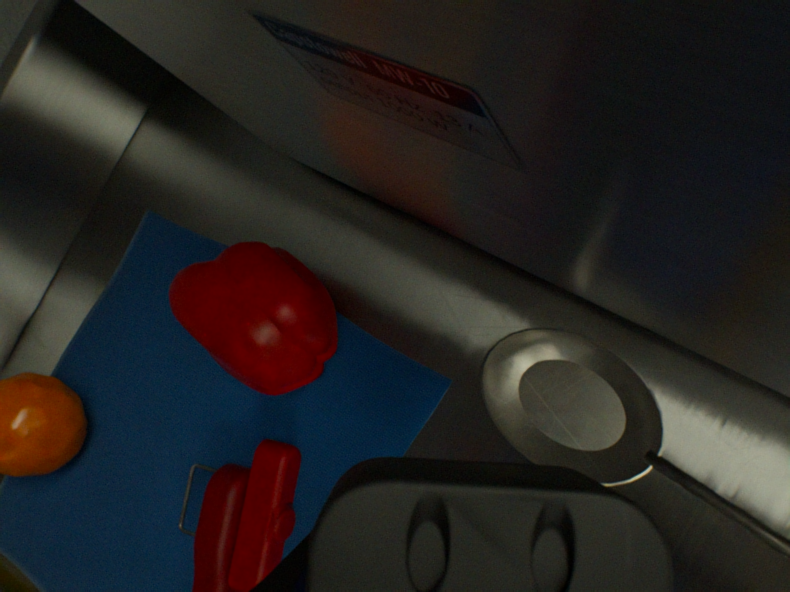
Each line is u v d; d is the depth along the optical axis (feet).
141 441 1.523
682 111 0.351
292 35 0.585
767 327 0.677
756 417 1.060
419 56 0.476
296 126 1.030
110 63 1.610
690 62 0.305
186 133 1.674
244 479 1.286
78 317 1.686
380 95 0.618
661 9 0.279
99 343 1.633
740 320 0.709
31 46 1.462
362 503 0.304
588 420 1.147
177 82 1.724
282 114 0.995
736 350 0.871
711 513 1.057
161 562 1.433
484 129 0.550
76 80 1.566
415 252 1.356
